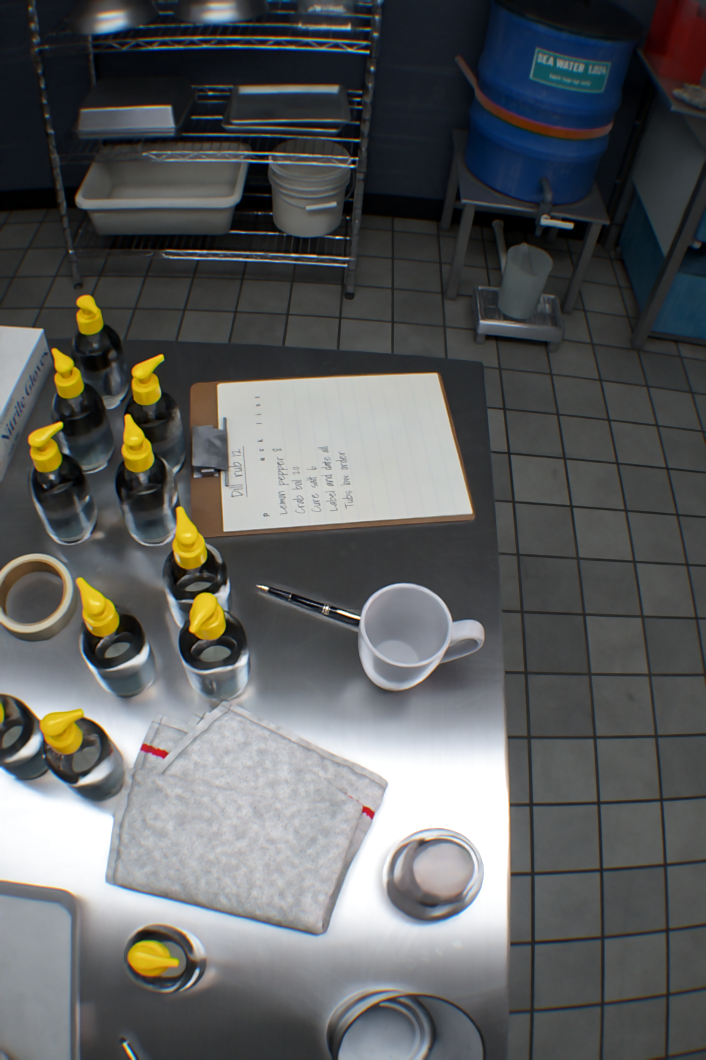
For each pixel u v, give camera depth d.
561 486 2.041
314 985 0.624
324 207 2.146
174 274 2.378
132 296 2.313
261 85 2.045
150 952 0.492
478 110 1.956
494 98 1.862
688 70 1.673
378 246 2.515
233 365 1.006
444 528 0.897
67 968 0.604
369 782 0.723
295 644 0.809
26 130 2.255
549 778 1.622
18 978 0.591
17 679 0.759
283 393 0.979
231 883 0.639
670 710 1.721
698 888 1.489
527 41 1.657
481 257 2.529
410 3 1.904
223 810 0.681
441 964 0.642
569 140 1.871
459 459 0.947
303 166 2.268
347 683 0.790
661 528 1.996
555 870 1.511
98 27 1.613
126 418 0.745
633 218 2.415
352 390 0.990
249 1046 0.586
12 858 0.659
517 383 2.225
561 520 1.984
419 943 0.653
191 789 0.686
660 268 2.203
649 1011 1.334
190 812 0.676
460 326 2.333
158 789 0.685
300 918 0.626
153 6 1.678
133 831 0.664
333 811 0.679
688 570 1.932
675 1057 1.270
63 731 0.592
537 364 2.275
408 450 0.946
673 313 2.258
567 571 1.905
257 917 0.637
